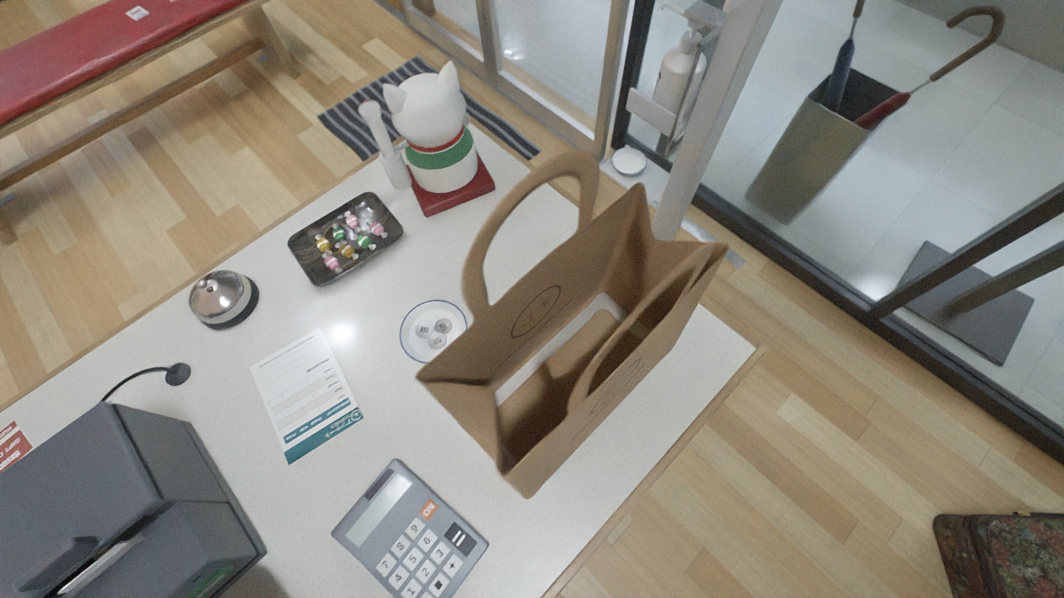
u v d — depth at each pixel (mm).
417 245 678
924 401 1470
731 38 710
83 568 444
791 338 1579
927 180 1853
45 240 1877
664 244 396
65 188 1997
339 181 737
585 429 487
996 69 2116
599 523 507
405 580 479
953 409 1456
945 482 1364
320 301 642
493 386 570
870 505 1345
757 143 1970
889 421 1447
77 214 1931
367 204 706
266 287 655
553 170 290
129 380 601
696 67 819
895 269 1681
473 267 299
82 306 1735
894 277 1667
